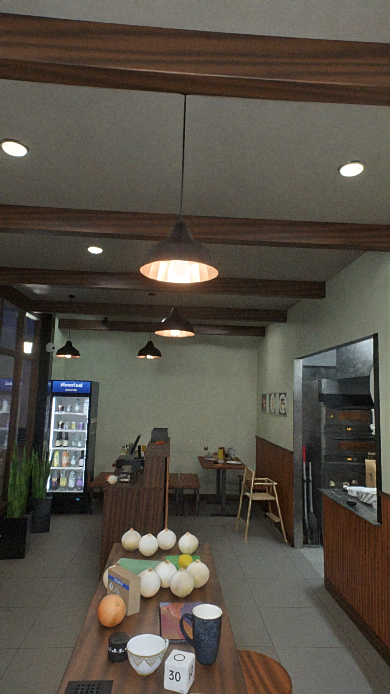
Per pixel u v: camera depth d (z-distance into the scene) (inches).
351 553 145.50
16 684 108.48
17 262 166.31
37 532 222.42
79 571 175.99
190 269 70.76
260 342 307.21
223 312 236.23
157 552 79.14
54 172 98.20
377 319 133.39
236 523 232.94
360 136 81.84
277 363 255.86
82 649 48.92
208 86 60.91
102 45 58.45
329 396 215.99
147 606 58.97
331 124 78.53
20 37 57.88
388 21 57.78
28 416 241.45
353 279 152.24
